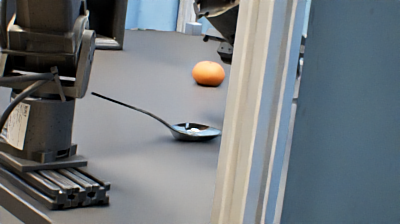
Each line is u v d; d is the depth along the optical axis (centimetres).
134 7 201.3
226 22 107.5
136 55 165.1
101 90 129.5
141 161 95.1
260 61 53.2
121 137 104.1
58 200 76.5
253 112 53.8
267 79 53.5
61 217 74.9
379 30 55.5
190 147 103.6
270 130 55.4
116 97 125.9
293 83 55.0
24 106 80.2
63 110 81.1
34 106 80.0
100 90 129.4
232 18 107.1
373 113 56.9
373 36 55.5
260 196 56.3
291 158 51.5
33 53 80.2
